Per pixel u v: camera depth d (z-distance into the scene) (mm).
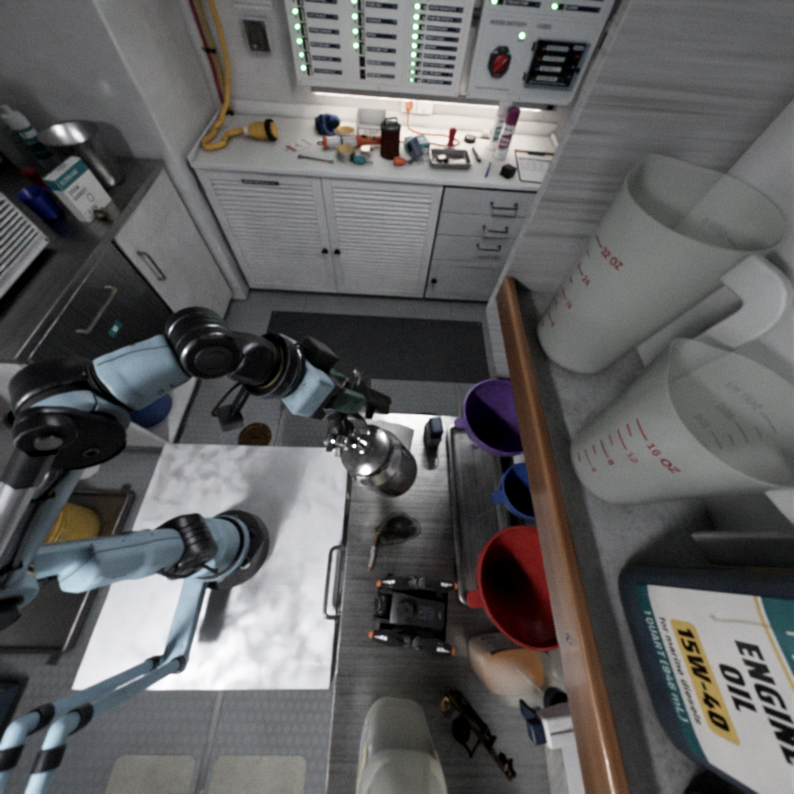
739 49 213
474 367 2027
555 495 260
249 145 1571
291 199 1637
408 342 2097
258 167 1484
